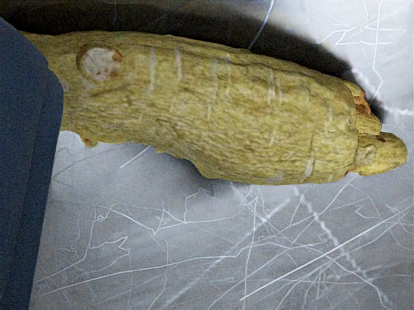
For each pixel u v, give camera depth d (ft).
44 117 0.363
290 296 0.703
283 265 0.689
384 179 0.660
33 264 0.315
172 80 0.557
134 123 0.565
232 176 0.582
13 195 0.319
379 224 0.678
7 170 0.323
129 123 0.564
